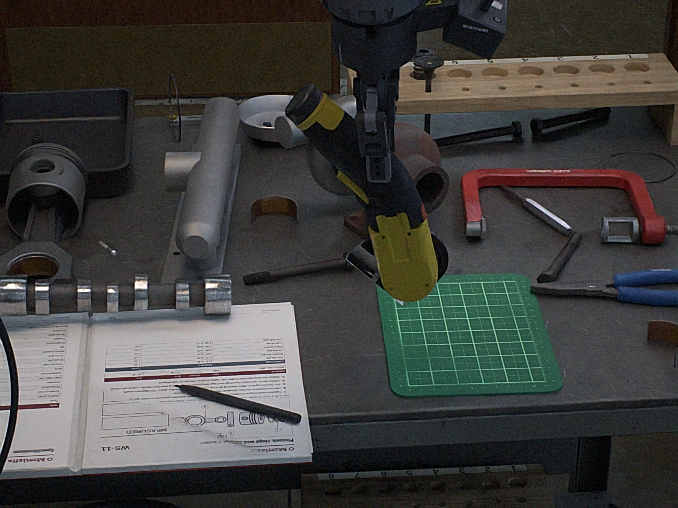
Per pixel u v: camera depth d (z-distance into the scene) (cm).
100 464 148.6
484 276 180.3
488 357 165.5
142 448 150.8
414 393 159.7
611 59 216.6
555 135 214.1
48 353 164.8
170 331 169.1
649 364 164.7
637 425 160.9
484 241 188.1
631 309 174.4
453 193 199.1
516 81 210.0
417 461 238.1
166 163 187.6
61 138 213.0
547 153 209.2
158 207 196.0
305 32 424.8
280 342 167.2
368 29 136.6
